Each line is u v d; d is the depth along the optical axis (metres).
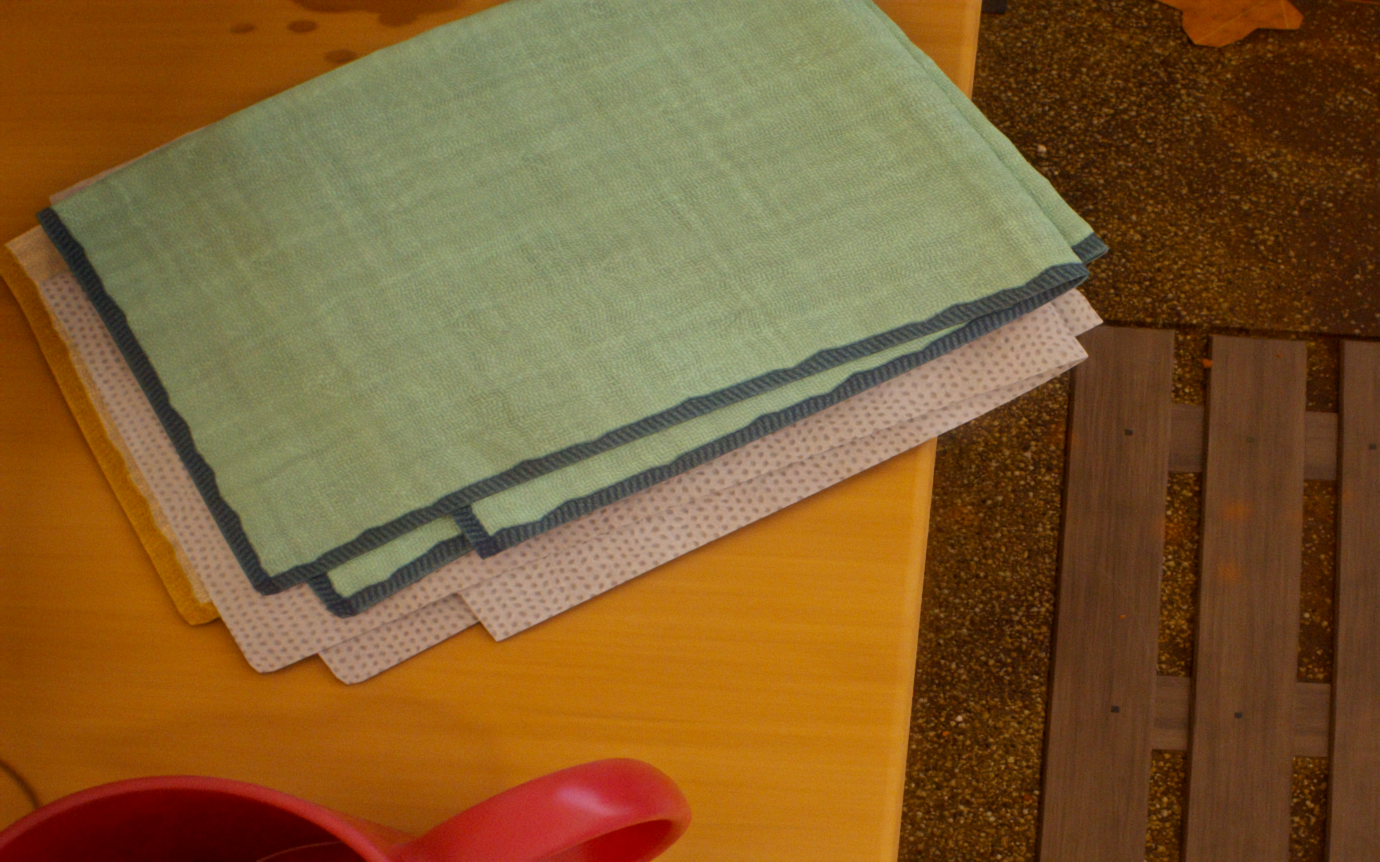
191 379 0.394
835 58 0.405
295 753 0.381
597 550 0.390
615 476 0.385
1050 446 1.302
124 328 0.396
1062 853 1.224
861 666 0.389
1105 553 1.282
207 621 0.387
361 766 0.381
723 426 0.388
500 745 0.383
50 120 0.422
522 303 0.392
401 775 0.381
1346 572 1.282
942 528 1.284
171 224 0.396
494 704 0.385
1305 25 1.407
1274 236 1.353
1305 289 1.341
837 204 0.399
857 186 0.400
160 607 0.389
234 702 0.384
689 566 0.395
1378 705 1.257
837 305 0.394
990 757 1.241
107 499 0.396
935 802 1.231
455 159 0.400
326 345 0.389
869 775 0.383
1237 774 1.242
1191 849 1.227
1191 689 1.261
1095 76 1.388
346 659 0.385
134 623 0.388
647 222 0.398
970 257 0.396
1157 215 1.355
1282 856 1.227
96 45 0.429
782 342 0.391
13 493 0.395
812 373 0.390
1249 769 1.243
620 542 0.390
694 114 0.405
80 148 0.420
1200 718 1.251
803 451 0.394
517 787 0.299
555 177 0.401
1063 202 0.398
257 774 0.380
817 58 0.406
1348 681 1.261
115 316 0.396
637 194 0.400
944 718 1.247
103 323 0.400
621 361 0.389
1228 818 1.233
